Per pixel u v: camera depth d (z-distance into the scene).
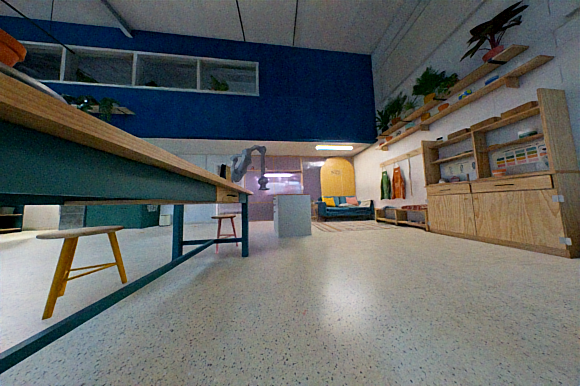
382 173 3.499
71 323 0.432
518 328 0.552
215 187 0.729
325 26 3.224
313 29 3.274
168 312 0.686
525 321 0.582
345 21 3.145
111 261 1.371
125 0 2.736
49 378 0.430
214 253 1.520
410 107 2.598
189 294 0.822
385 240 1.841
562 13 1.296
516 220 1.397
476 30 1.697
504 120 1.527
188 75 3.880
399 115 2.950
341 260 1.245
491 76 1.646
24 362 0.477
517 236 1.393
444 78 2.139
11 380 0.428
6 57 0.252
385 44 3.372
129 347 0.519
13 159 0.172
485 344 0.495
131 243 2.051
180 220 1.361
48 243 2.193
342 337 0.535
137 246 1.881
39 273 1.152
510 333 0.532
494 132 1.715
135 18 3.000
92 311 0.481
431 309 0.660
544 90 1.262
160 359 0.475
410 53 2.745
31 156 0.184
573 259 1.139
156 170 0.375
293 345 0.510
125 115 2.999
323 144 3.819
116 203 0.666
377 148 3.496
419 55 2.575
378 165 3.690
